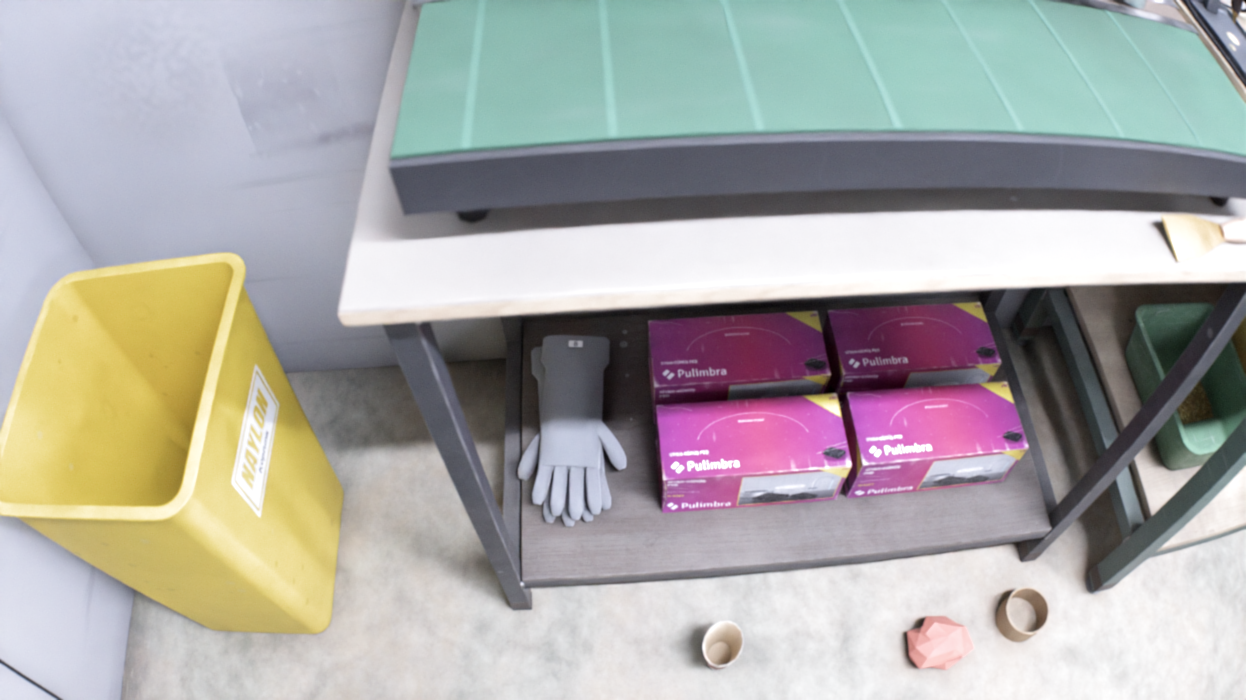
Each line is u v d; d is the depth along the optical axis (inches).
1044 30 24.41
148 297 39.75
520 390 53.32
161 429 47.96
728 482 44.71
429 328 27.36
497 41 24.36
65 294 38.53
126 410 44.23
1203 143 21.27
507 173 21.87
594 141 21.58
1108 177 22.18
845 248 24.14
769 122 21.61
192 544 34.32
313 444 48.92
